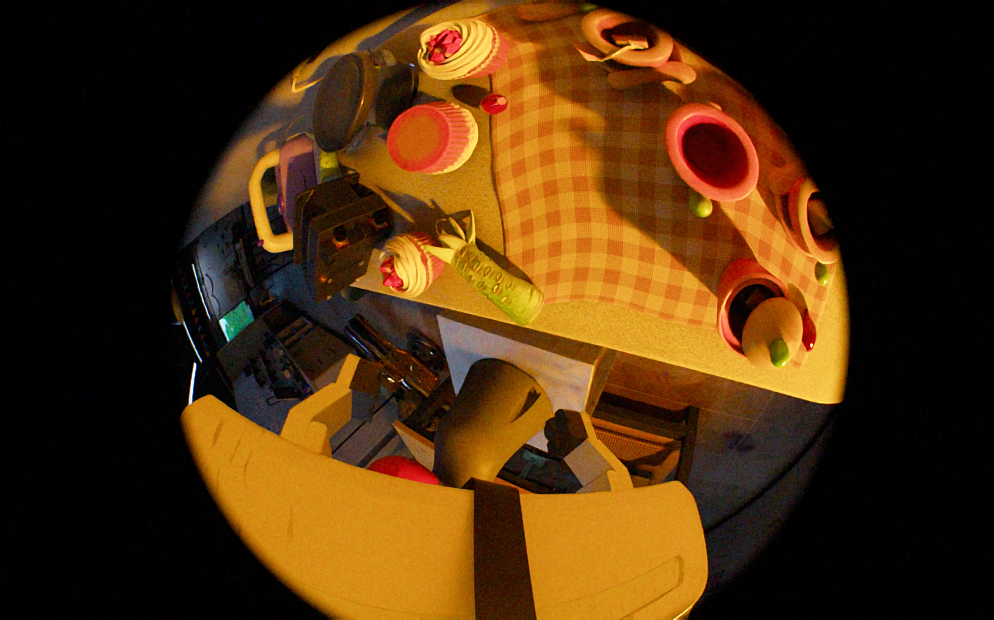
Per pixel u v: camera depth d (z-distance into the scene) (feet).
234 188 1.796
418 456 4.536
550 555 0.174
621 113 0.397
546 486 8.262
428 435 4.030
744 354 0.399
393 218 0.924
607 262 0.628
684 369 3.625
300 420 0.192
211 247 14.862
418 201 0.820
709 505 4.787
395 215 0.910
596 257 0.636
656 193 0.470
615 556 0.185
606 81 0.359
